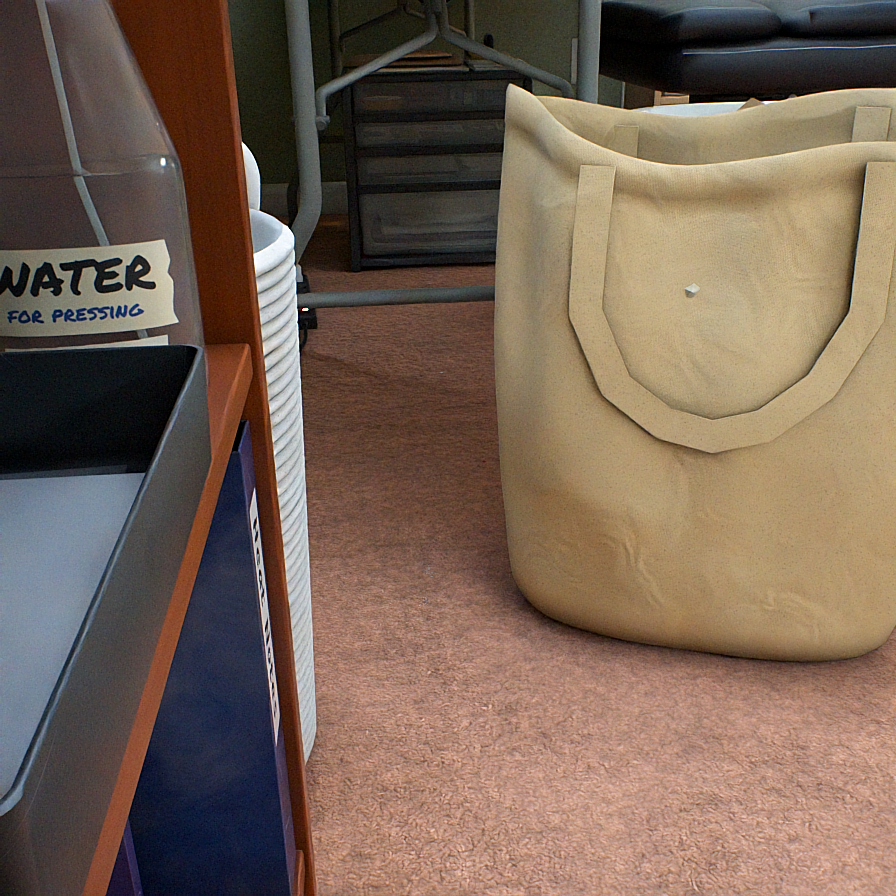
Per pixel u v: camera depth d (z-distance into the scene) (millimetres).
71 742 185
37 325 393
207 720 539
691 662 955
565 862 742
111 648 215
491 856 749
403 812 790
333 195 2834
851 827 769
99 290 390
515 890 721
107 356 353
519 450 950
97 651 204
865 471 849
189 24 439
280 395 679
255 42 2671
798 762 832
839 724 873
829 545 878
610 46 1692
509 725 879
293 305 691
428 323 1921
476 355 1751
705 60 1453
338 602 1059
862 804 789
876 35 1491
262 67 2698
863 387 831
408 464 1360
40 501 342
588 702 905
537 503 950
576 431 890
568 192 837
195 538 333
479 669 951
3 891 160
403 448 1407
